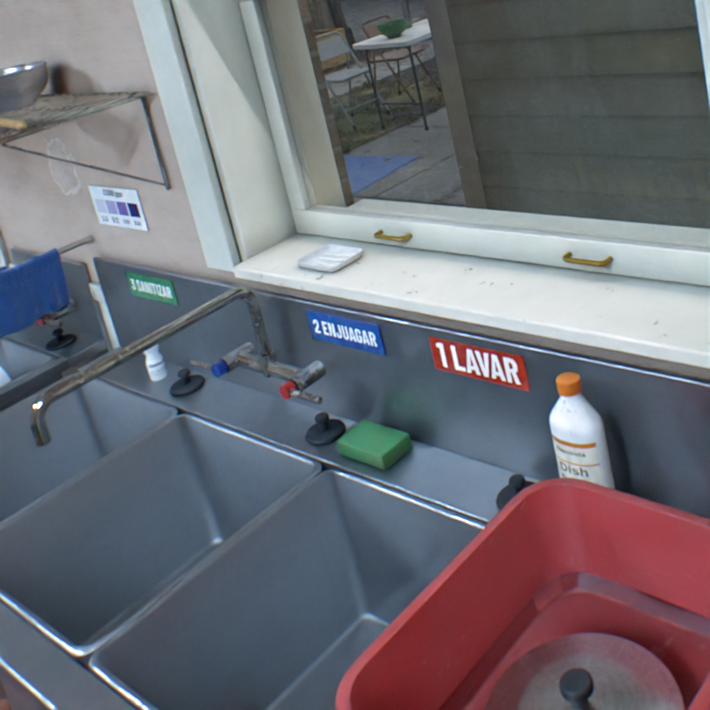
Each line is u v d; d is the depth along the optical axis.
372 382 1.548
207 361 1.888
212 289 1.787
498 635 1.039
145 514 1.706
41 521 1.559
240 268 1.674
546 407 1.302
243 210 1.709
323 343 1.604
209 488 1.785
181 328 1.526
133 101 1.797
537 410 1.315
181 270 1.882
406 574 1.438
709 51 1.004
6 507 1.926
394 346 1.479
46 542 1.566
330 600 1.495
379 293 1.441
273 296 1.658
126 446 1.691
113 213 1.987
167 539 1.741
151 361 1.909
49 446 1.994
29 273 1.975
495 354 1.331
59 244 2.218
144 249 1.954
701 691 0.798
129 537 1.682
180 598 1.285
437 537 1.355
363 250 1.636
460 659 0.993
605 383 1.218
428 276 1.465
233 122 1.691
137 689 1.236
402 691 0.930
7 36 2.054
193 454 1.775
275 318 1.676
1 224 2.408
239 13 1.700
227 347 1.819
